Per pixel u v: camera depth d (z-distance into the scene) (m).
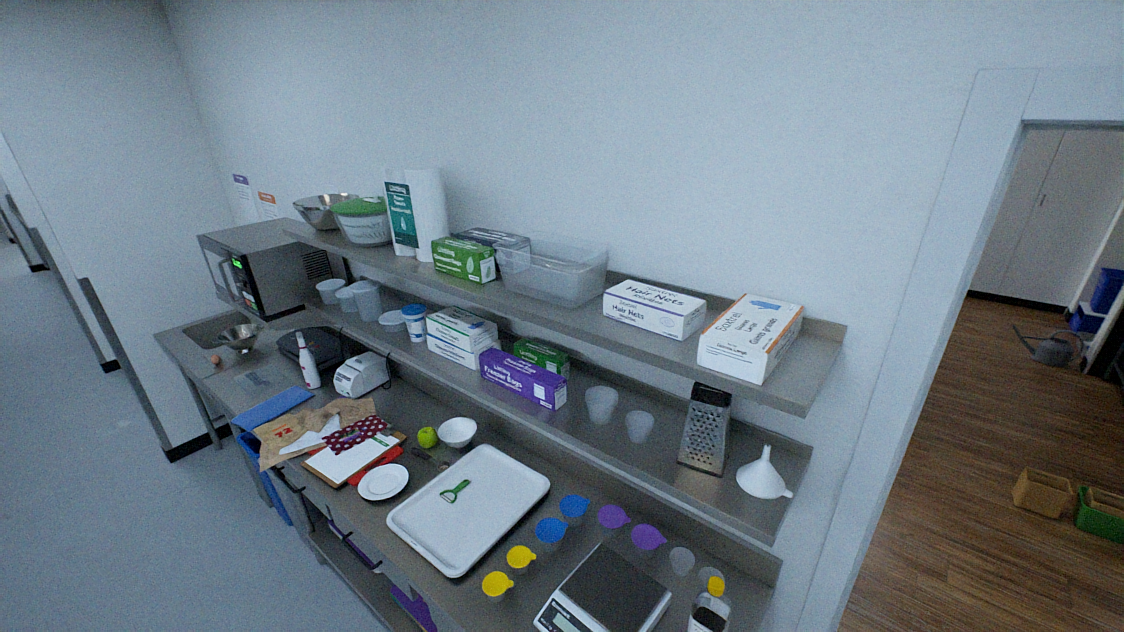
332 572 2.359
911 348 0.893
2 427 3.469
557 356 1.392
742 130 0.952
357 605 2.204
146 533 2.596
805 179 0.913
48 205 2.369
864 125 0.826
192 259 2.893
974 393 3.557
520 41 1.203
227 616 2.173
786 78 0.873
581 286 1.268
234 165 2.688
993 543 2.416
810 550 1.211
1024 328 4.446
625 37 1.032
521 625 1.231
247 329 2.644
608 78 1.091
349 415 2.029
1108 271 4.212
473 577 1.355
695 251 1.111
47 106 2.282
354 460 1.777
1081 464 2.888
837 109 0.842
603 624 1.164
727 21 0.899
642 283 1.116
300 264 2.037
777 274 1.012
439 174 1.393
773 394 0.813
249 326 2.643
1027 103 0.688
